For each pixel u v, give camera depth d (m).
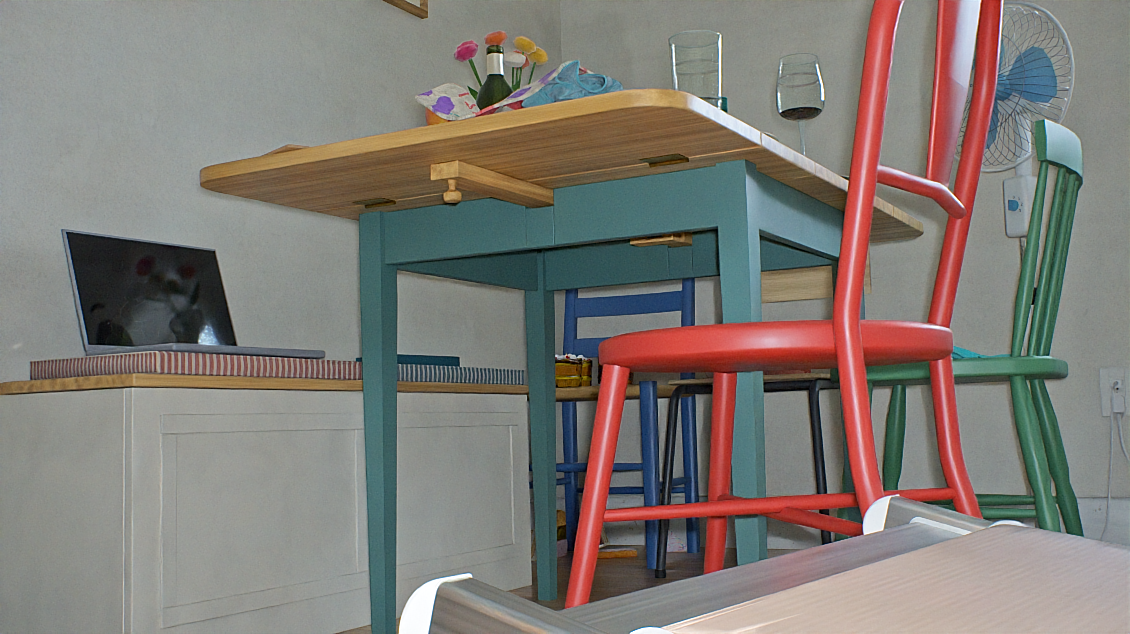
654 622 0.454
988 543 0.657
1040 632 0.423
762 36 3.455
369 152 1.615
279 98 2.646
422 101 1.581
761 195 1.815
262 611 1.987
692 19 3.568
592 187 1.864
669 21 3.605
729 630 0.404
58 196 2.133
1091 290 2.983
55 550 1.849
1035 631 0.425
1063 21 3.054
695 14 3.564
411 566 2.332
